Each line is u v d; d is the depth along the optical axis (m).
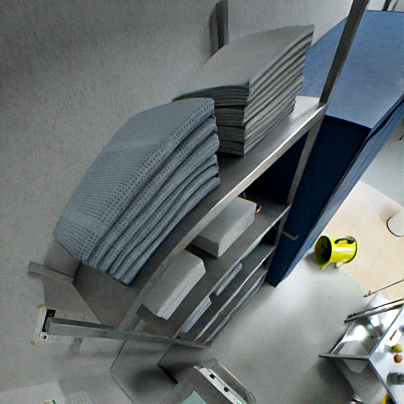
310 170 0.240
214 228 0.450
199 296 0.622
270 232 0.741
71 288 0.461
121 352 1.166
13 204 0.131
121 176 0.119
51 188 0.163
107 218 0.149
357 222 0.872
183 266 0.517
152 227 0.226
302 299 1.408
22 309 0.329
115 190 0.125
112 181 0.127
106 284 0.352
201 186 0.198
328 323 1.319
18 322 0.341
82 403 0.776
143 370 1.676
